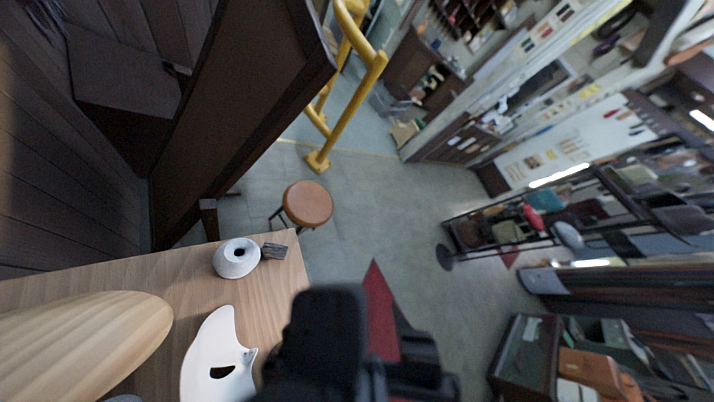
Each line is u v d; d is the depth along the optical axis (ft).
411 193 8.712
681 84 11.668
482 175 15.746
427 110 15.586
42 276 1.003
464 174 14.360
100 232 2.204
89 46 2.548
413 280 6.359
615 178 5.445
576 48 12.731
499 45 12.813
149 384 1.021
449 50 12.410
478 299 8.138
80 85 2.330
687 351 8.322
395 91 9.931
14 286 0.968
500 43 13.517
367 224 6.215
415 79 11.920
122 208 2.746
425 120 9.985
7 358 0.614
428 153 9.612
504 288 9.952
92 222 2.107
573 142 11.929
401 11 9.669
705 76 9.677
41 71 1.988
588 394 5.245
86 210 2.053
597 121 11.442
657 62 9.416
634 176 5.340
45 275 1.007
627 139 10.868
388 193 7.654
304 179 5.501
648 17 11.201
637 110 10.610
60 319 0.678
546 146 12.878
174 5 2.597
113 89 2.466
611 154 12.154
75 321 0.685
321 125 5.049
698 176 11.151
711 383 5.806
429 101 14.346
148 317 0.801
